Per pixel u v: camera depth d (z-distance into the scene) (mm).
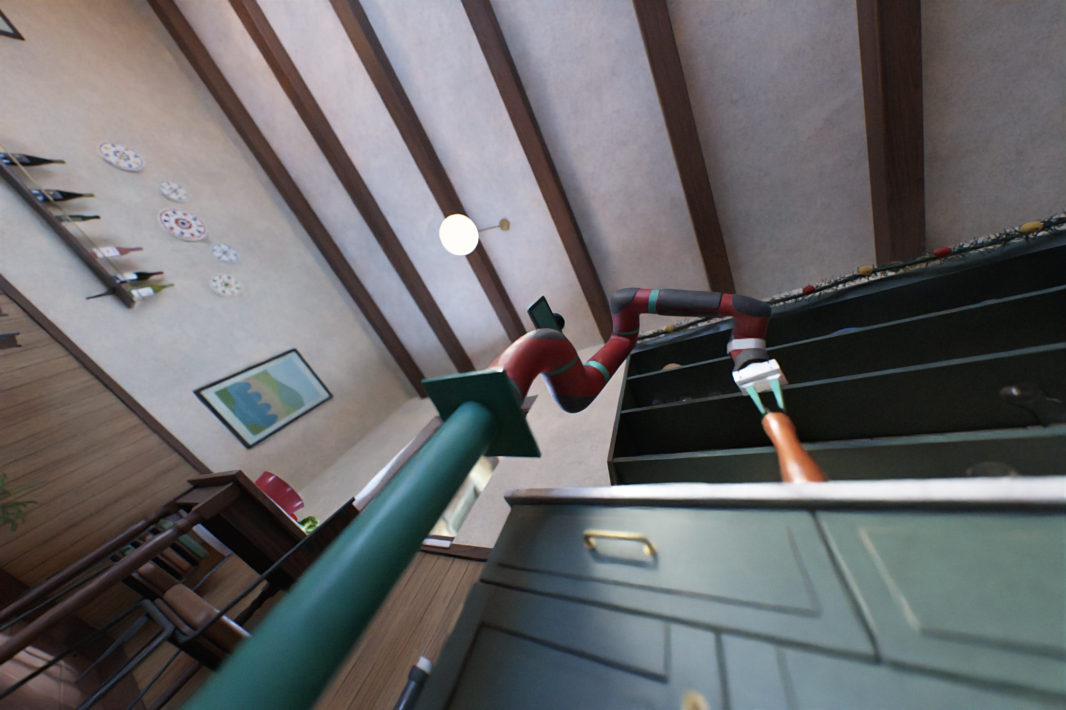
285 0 2393
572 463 1560
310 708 304
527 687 440
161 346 2516
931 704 287
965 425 878
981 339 985
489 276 2760
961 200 1632
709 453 923
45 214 2136
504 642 511
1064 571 316
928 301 1191
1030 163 1495
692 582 455
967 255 1130
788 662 348
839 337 1124
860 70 1546
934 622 325
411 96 2398
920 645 318
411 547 425
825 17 1507
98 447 2150
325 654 318
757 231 2016
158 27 2937
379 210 2996
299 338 3390
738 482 923
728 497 528
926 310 1206
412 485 468
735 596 418
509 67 1955
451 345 3381
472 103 2264
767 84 1684
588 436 1699
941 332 1013
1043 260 1034
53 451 2004
